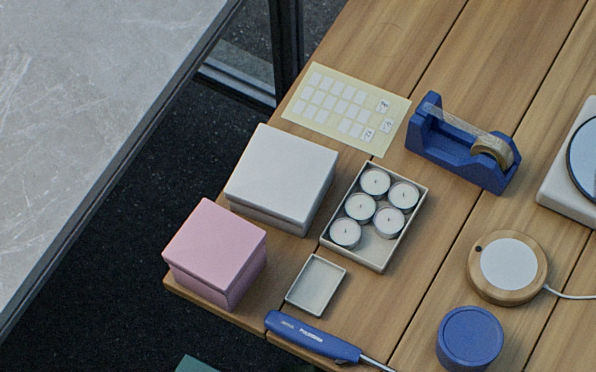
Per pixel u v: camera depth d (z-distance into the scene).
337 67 1.198
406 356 1.064
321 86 1.187
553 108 1.181
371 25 1.221
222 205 1.127
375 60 1.202
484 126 1.170
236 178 1.082
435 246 1.112
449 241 1.115
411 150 1.153
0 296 1.058
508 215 1.128
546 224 1.124
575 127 1.128
